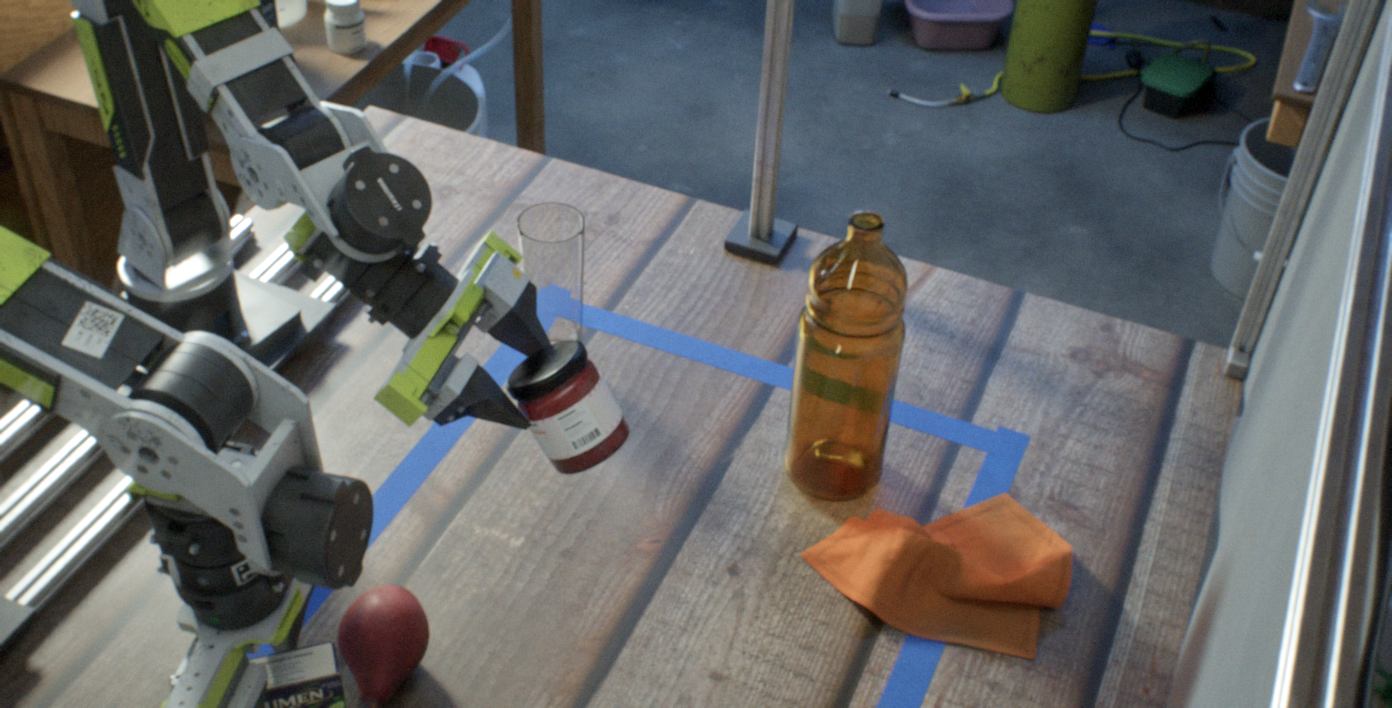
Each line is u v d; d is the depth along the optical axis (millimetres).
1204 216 3256
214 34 1079
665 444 1350
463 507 1284
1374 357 580
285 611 921
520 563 1240
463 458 1327
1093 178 3349
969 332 1484
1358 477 530
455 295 1092
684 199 1634
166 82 1216
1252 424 1255
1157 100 3540
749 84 3592
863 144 3416
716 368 1429
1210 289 3064
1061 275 3080
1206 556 2519
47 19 2047
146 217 1261
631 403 1389
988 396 1415
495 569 1234
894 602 1210
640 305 1495
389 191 1027
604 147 3366
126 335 822
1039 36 3426
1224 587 1046
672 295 1509
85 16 1167
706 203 1630
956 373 1437
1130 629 1212
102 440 805
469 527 1267
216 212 1293
